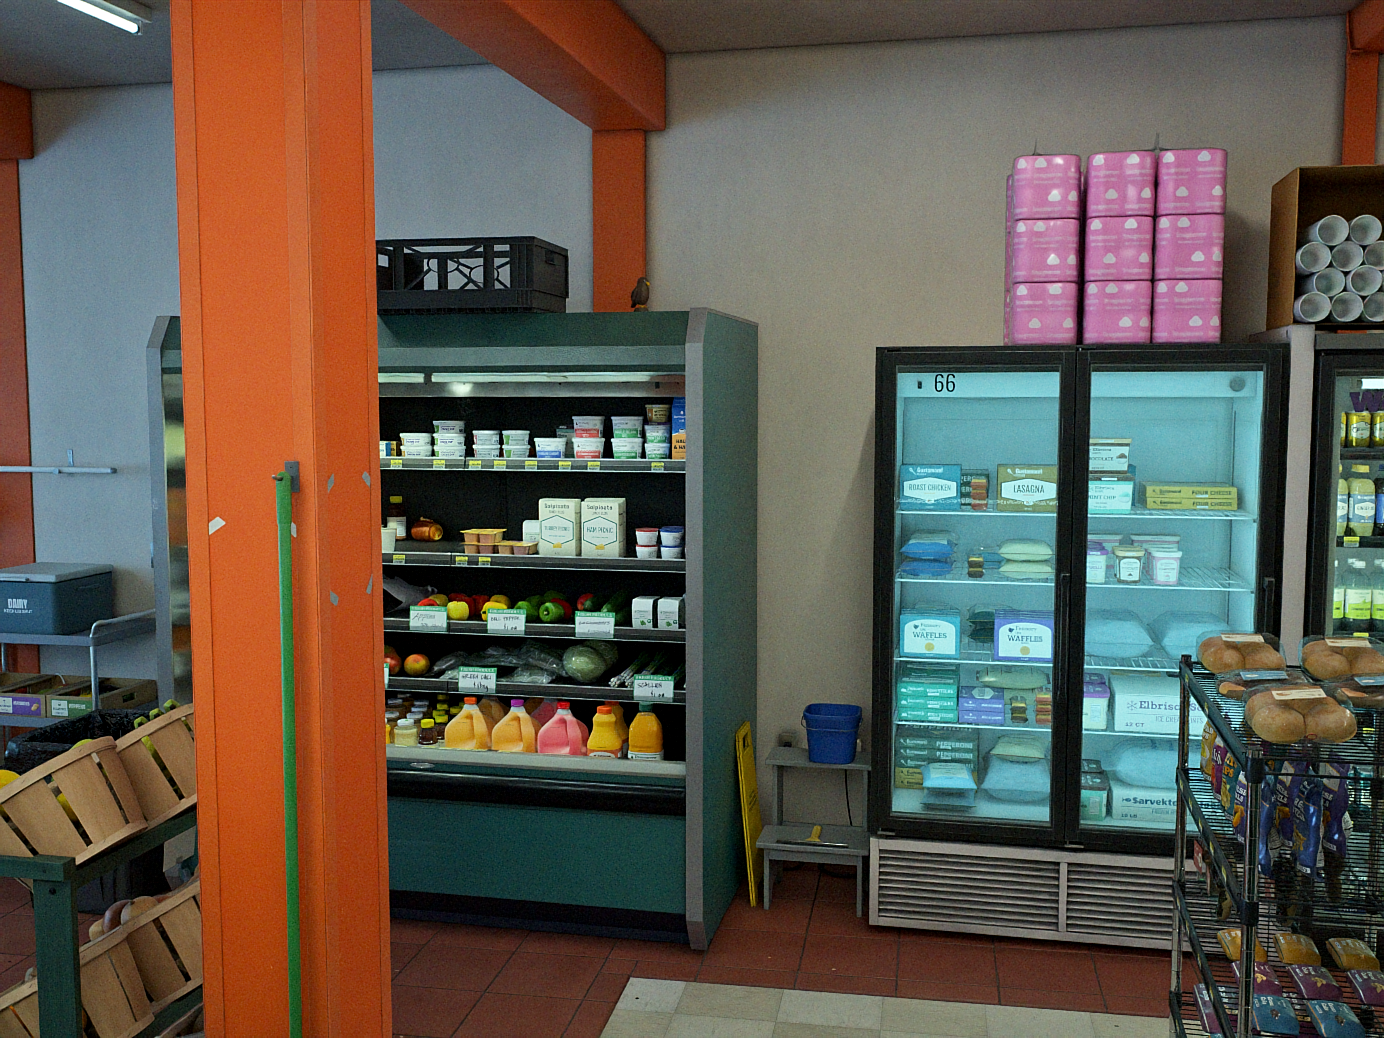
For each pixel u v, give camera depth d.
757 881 4.929
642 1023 3.980
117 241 5.833
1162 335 4.273
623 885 4.451
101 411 5.922
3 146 5.706
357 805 2.799
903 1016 4.023
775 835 4.875
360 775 2.810
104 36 4.981
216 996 2.744
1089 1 4.550
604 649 4.858
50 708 5.578
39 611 5.554
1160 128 4.879
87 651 6.042
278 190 2.566
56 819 2.720
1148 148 4.894
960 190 5.050
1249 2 4.563
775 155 5.188
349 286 2.722
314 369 2.582
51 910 2.665
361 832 2.820
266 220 2.577
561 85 4.502
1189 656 3.187
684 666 4.866
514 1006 4.070
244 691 2.674
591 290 5.392
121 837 2.782
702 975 4.286
